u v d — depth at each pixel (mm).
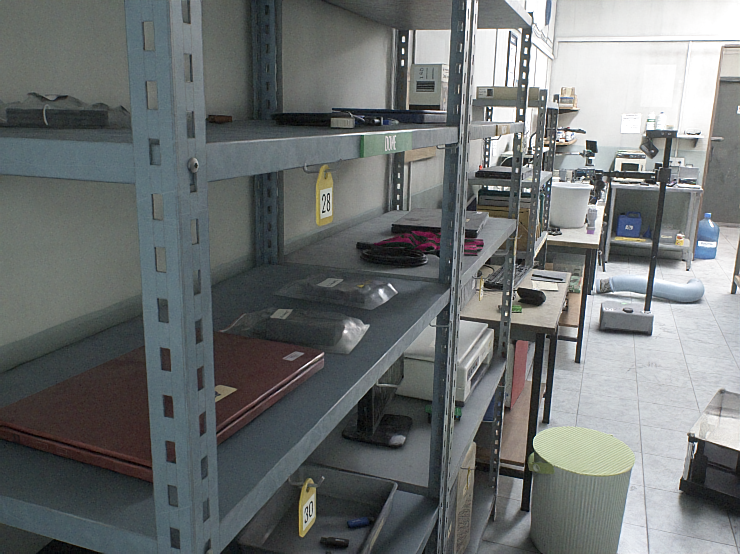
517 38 4660
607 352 4287
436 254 1591
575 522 2195
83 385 776
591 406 3484
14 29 850
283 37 1518
